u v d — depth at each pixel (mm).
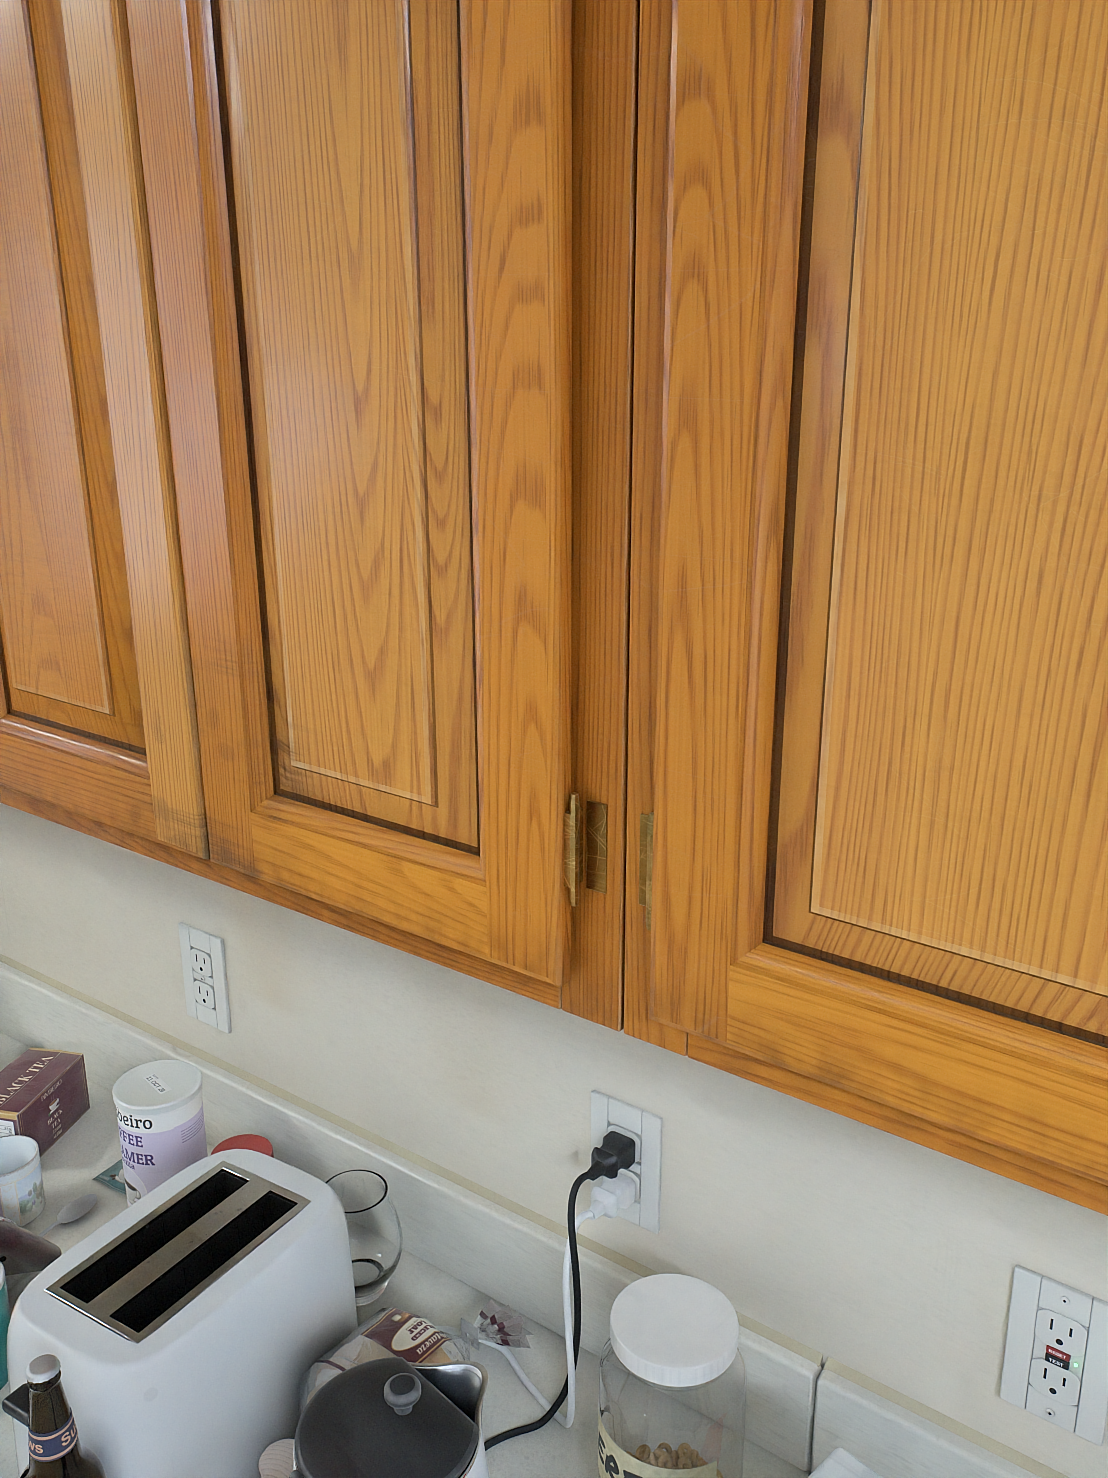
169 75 661
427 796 686
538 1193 1198
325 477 670
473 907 686
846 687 526
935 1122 554
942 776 511
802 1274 1037
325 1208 1087
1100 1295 888
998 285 453
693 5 491
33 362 792
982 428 469
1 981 1672
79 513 804
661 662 575
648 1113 1087
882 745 523
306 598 702
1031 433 459
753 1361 1067
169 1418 950
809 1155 1003
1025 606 476
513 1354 1185
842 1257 1009
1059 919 498
